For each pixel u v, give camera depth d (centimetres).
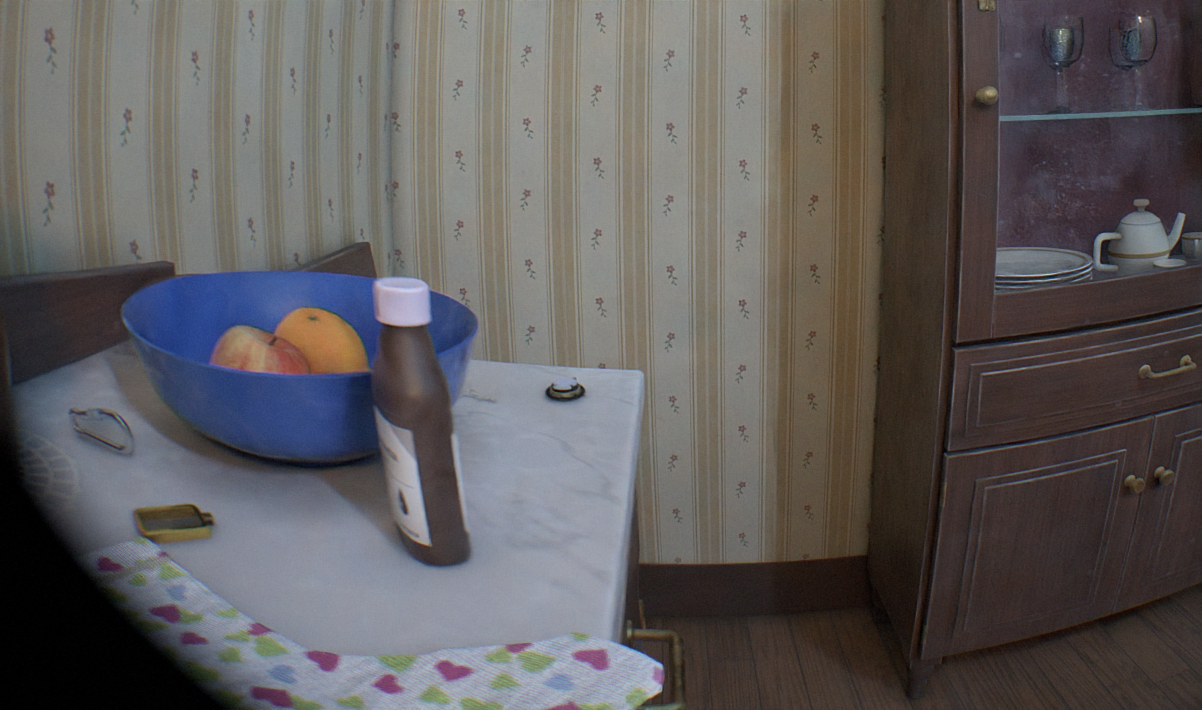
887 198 142.5
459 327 50.3
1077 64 149.0
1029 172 145.8
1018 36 148.4
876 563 128.4
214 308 46.8
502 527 34.8
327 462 36.6
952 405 103.8
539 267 140.0
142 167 60.5
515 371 62.2
